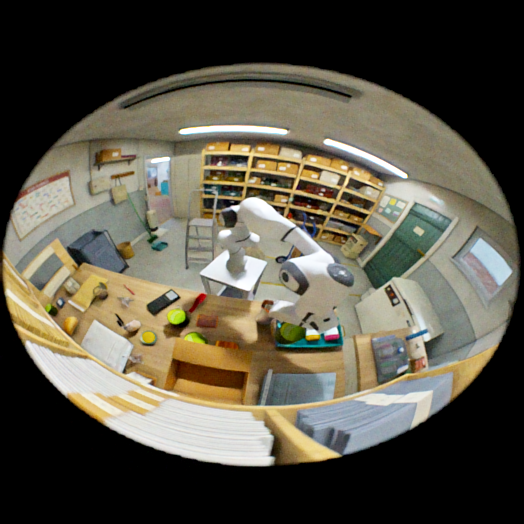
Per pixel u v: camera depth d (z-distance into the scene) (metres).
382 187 2.050
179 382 0.338
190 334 0.485
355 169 1.826
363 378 0.428
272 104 0.418
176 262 2.053
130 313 0.542
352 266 2.719
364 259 2.677
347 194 2.657
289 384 0.389
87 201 0.880
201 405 0.104
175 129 0.935
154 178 7.872
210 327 0.602
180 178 2.502
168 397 0.100
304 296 0.316
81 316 0.389
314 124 0.737
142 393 0.078
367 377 0.429
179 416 0.051
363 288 2.211
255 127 0.998
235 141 1.880
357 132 0.623
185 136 1.402
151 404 0.056
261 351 0.541
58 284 0.401
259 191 2.659
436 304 0.918
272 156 1.849
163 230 2.647
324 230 3.313
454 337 0.445
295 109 0.468
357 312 1.712
